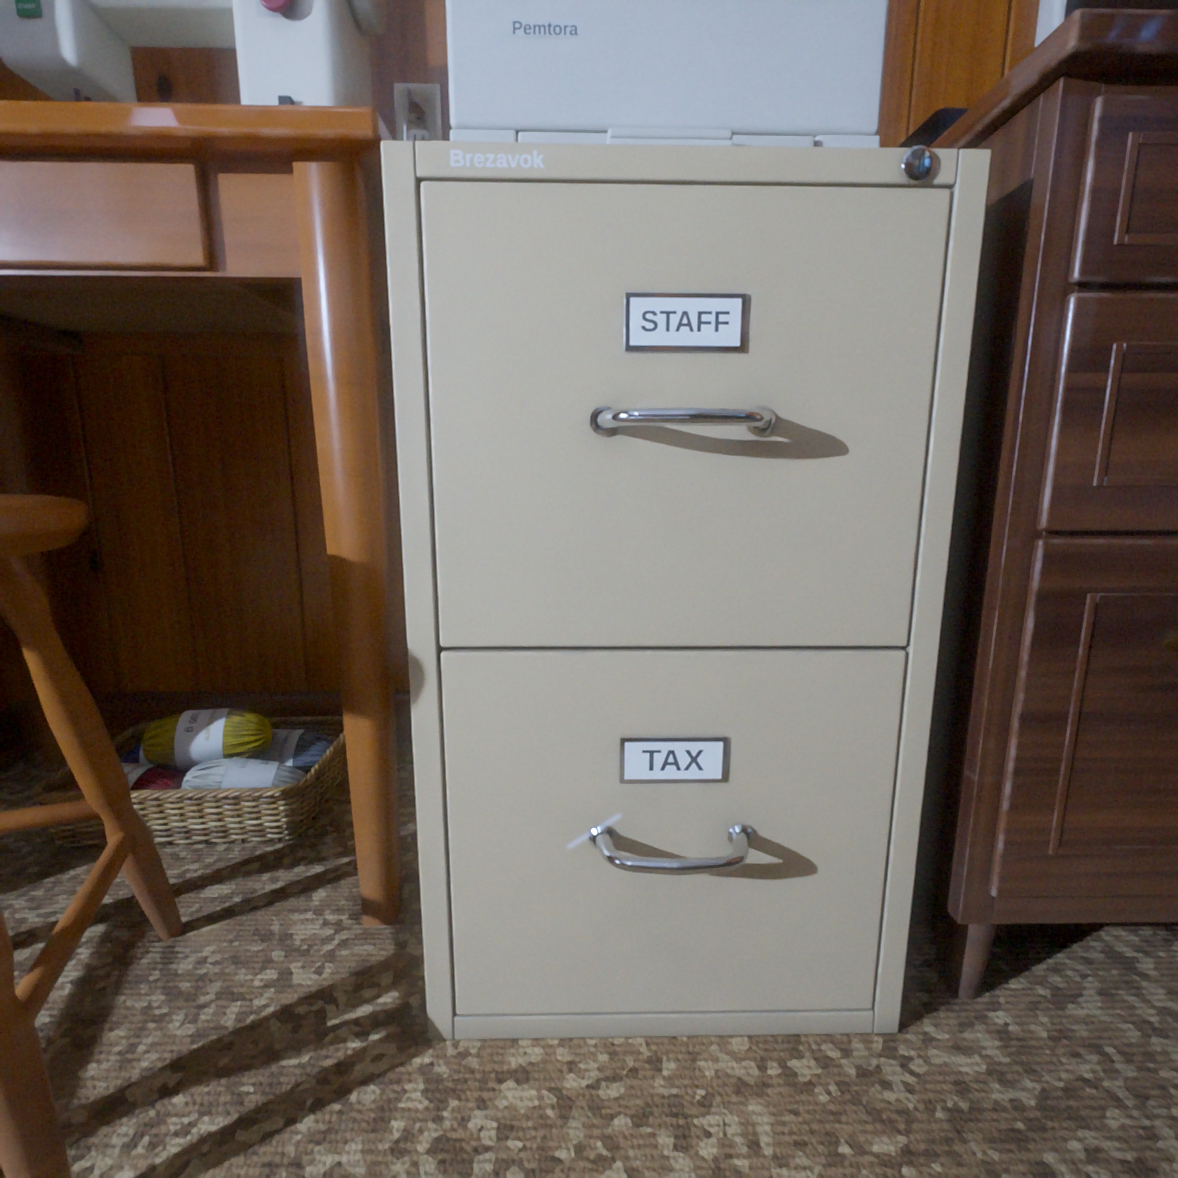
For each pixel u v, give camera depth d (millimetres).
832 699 489
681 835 508
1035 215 443
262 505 1072
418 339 435
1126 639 480
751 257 429
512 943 522
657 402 446
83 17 672
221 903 707
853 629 479
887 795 505
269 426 1048
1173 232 428
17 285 675
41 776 996
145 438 1048
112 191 535
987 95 474
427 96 960
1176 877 519
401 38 950
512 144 414
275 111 496
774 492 459
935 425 453
